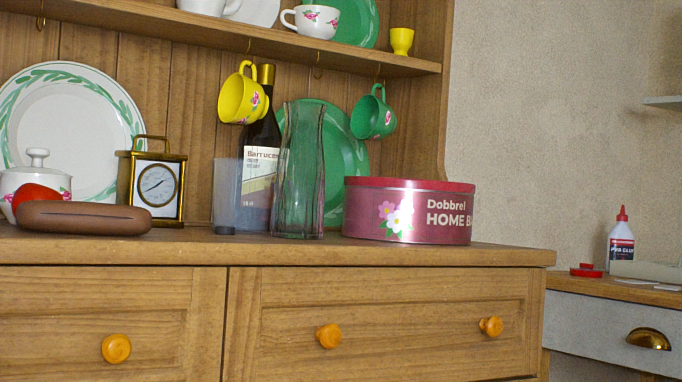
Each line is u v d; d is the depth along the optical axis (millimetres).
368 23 1673
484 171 1972
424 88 1639
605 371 2285
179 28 1321
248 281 1057
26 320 901
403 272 1214
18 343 890
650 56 2354
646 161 2345
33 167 1120
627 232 2086
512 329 1365
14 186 1099
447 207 1327
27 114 1292
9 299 882
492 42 1973
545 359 1939
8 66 1284
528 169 2066
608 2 2236
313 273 1117
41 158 1142
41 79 1300
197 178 1484
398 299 1211
